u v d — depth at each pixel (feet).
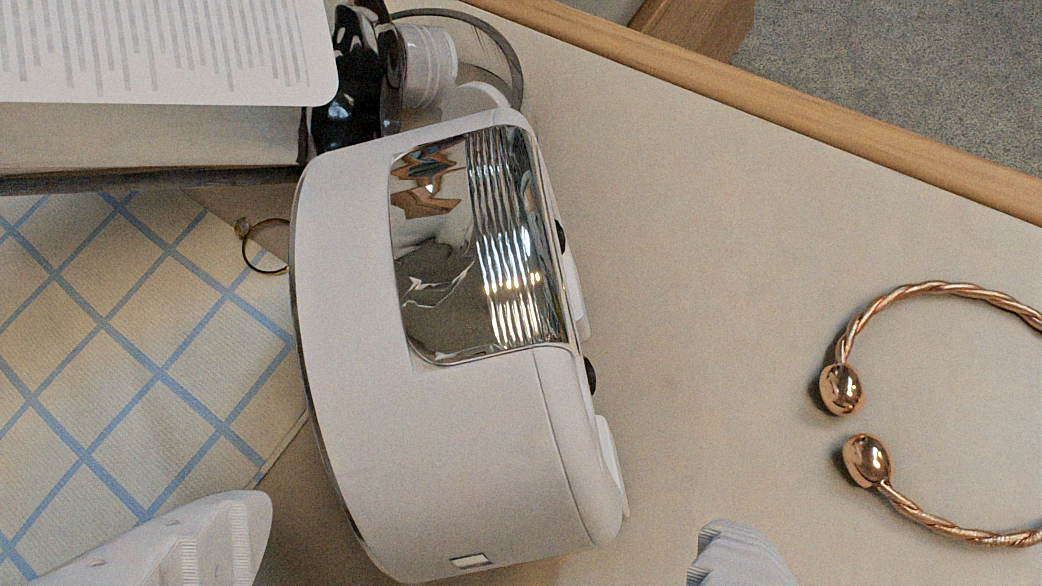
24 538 0.827
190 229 0.963
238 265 0.924
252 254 0.927
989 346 0.718
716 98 0.904
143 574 0.267
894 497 0.662
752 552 0.289
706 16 3.717
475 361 0.480
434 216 0.505
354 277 0.502
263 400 0.838
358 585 0.740
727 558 0.283
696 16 3.621
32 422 0.889
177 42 0.711
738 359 0.761
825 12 4.540
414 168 0.535
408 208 0.513
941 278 0.755
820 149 0.843
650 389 0.765
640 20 3.068
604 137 0.907
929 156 0.813
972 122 4.044
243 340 0.877
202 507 0.318
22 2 0.649
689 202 0.847
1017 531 0.636
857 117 0.851
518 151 0.529
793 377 0.742
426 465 0.492
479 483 0.496
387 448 0.491
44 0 0.659
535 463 0.489
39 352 0.930
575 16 0.998
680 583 0.684
